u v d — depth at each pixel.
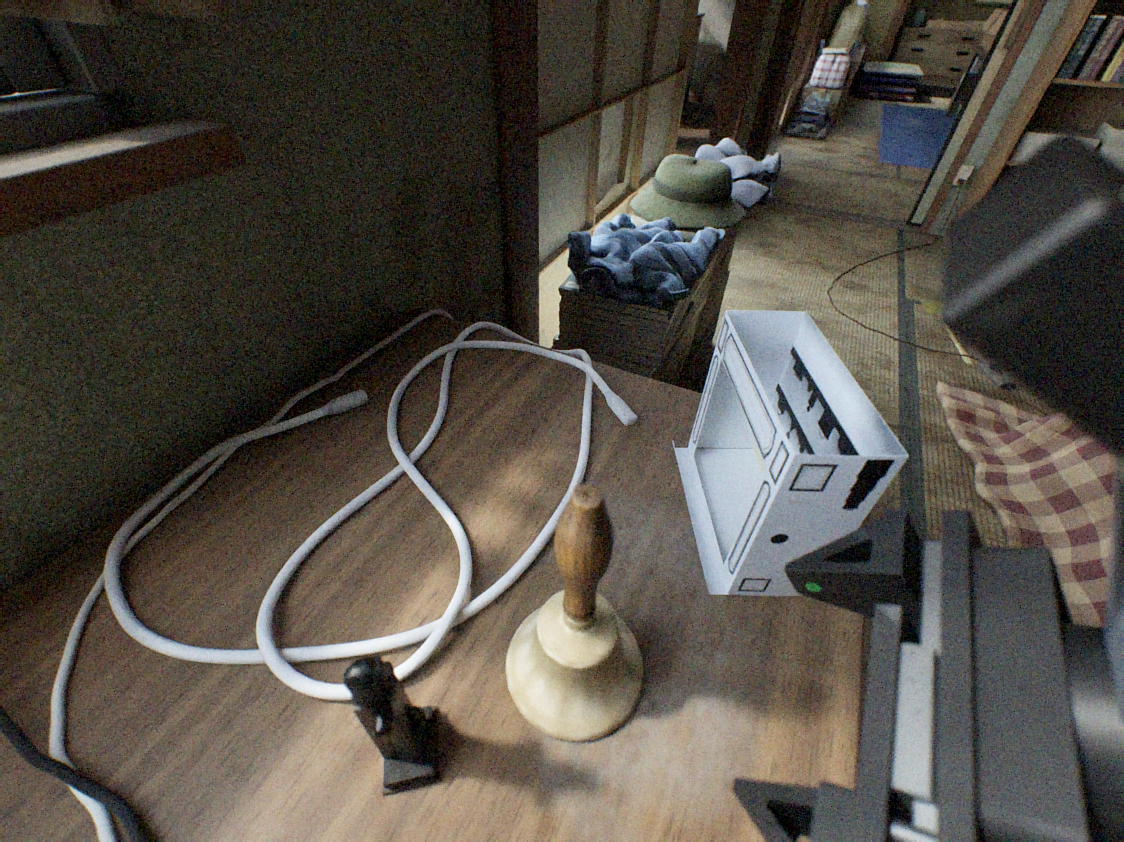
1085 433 0.079
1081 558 1.144
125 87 0.319
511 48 0.641
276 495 0.398
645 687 0.297
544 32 0.787
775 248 2.520
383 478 0.403
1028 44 2.141
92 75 0.303
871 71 5.357
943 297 0.082
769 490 0.276
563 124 0.899
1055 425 1.360
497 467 0.424
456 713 0.285
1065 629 0.139
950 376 1.746
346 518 0.383
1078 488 1.236
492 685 0.296
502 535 0.374
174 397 0.412
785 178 3.365
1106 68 1.923
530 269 0.880
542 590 0.342
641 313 0.907
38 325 0.320
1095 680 0.123
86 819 0.247
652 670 0.304
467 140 0.639
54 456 0.350
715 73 4.931
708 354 1.821
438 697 0.291
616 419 0.471
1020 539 1.221
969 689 0.131
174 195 0.366
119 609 0.318
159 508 0.387
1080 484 1.236
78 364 0.346
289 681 0.285
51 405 0.340
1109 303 0.067
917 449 1.476
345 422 0.462
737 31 2.038
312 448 0.437
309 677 0.298
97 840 0.241
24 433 0.331
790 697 0.294
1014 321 0.074
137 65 0.324
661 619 0.328
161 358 0.393
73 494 0.368
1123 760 0.114
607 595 0.340
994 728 0.125
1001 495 1.320
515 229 0.792
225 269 0.416
